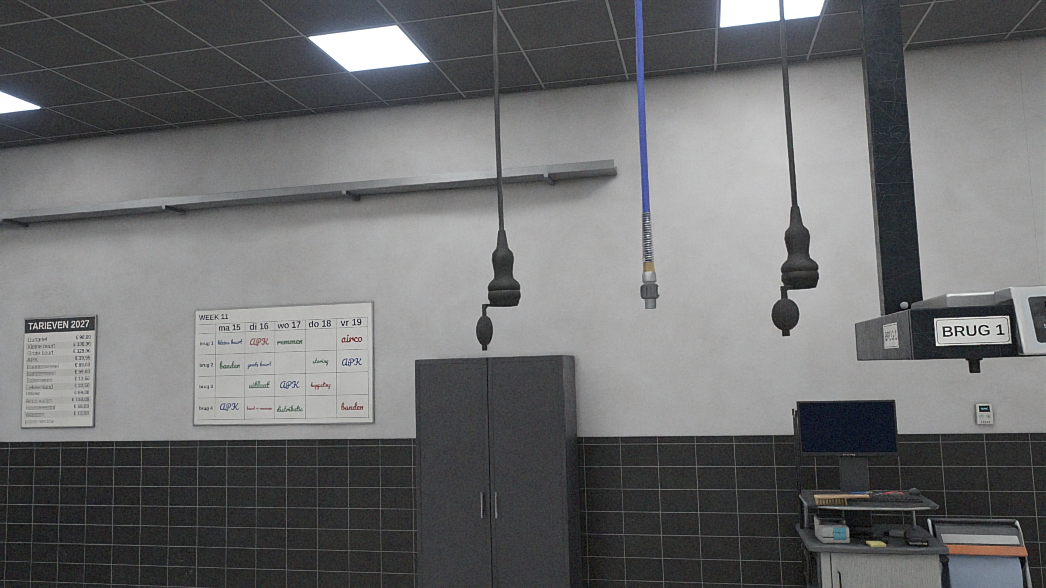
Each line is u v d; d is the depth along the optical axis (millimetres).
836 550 4097
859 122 5203
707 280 5330
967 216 5005
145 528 6101
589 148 5594
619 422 5375
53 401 6384
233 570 5905
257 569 5862
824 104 5263
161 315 6248
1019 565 4279
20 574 6314
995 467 4836
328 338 5895
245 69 5176
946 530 4453
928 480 4912
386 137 5953
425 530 5108
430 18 4497
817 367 5124
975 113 5049
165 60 4992
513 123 5738
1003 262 4936
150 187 6378
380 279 5860
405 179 5639
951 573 4349
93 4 4220
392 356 5784
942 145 5076
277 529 5855
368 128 5993
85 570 6185
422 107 5909
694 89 5466
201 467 6041
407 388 5736
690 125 5449
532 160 5680
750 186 5322
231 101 5772
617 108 5575
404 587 5599
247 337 6046
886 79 1334
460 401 5133
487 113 5790
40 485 6347
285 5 4295
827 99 5261
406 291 5806
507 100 5764
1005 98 5018
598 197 5548
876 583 4088
